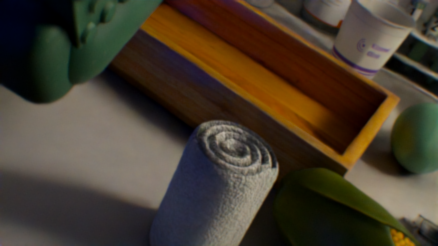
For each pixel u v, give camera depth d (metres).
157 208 0.339
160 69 0.407
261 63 0.523
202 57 0.489
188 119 0.411
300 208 0.323
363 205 0.315
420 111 0.472
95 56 0.073
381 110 0.445
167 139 0.396
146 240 0.316
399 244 0.305
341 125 0.488
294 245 0.325
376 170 0.472
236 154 0.281
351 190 0.324
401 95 0.619
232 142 0.281
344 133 0.479
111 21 0.073
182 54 0.394
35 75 0.068
